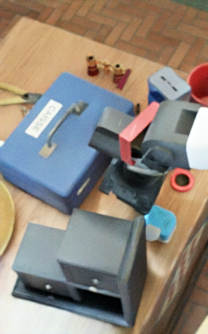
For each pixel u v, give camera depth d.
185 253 1.326
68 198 0.983
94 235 0.793
